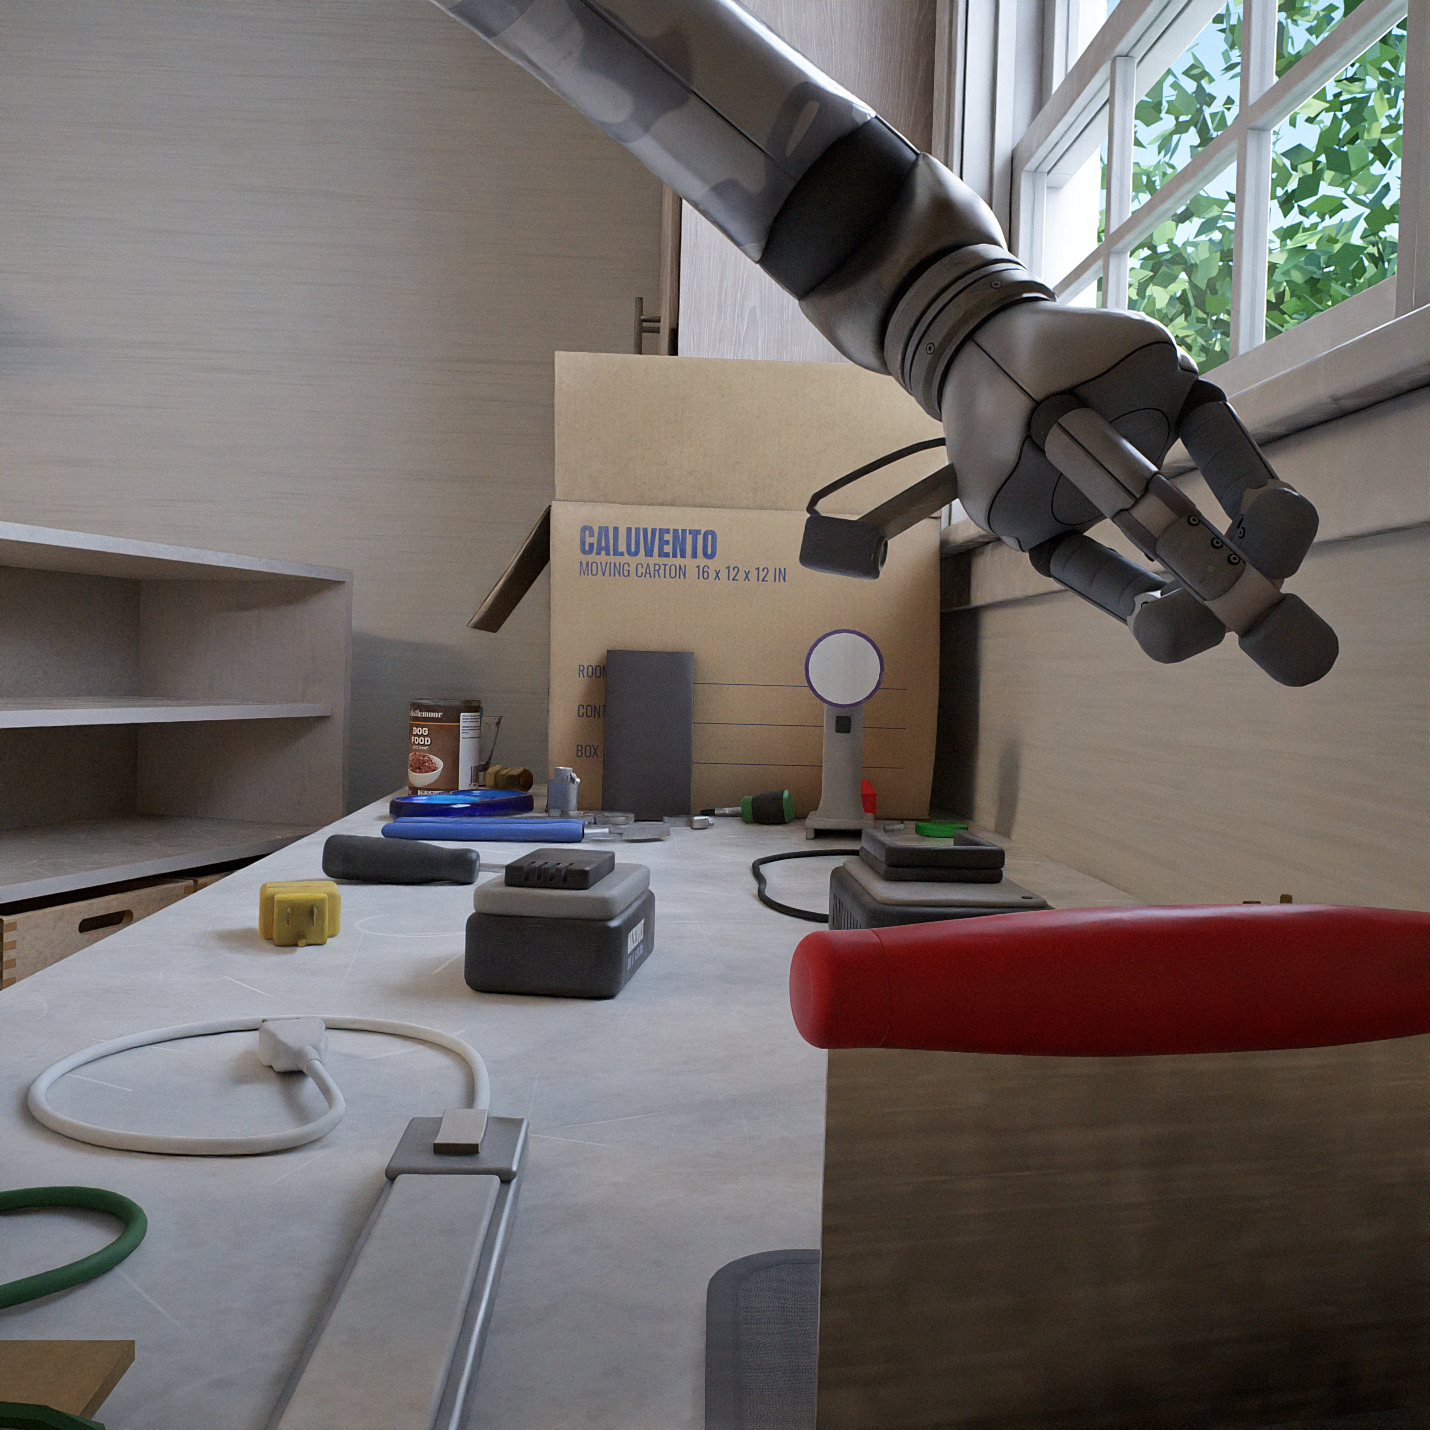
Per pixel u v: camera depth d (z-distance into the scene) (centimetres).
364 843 92.9
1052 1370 26.3
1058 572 47.8
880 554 46.0
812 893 94.8
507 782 161.6
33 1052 51.9
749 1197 39.6
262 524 232.3
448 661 234.8
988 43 160.1
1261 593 38.3
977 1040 24.8
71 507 230.4
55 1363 26.9
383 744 234.5
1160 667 95.4
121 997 60.6
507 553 234.8
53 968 65.7
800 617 142.5
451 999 62.0
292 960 69.0
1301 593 75.3
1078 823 112.2
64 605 210.7
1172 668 93.3
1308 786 74.0
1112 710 104.9
